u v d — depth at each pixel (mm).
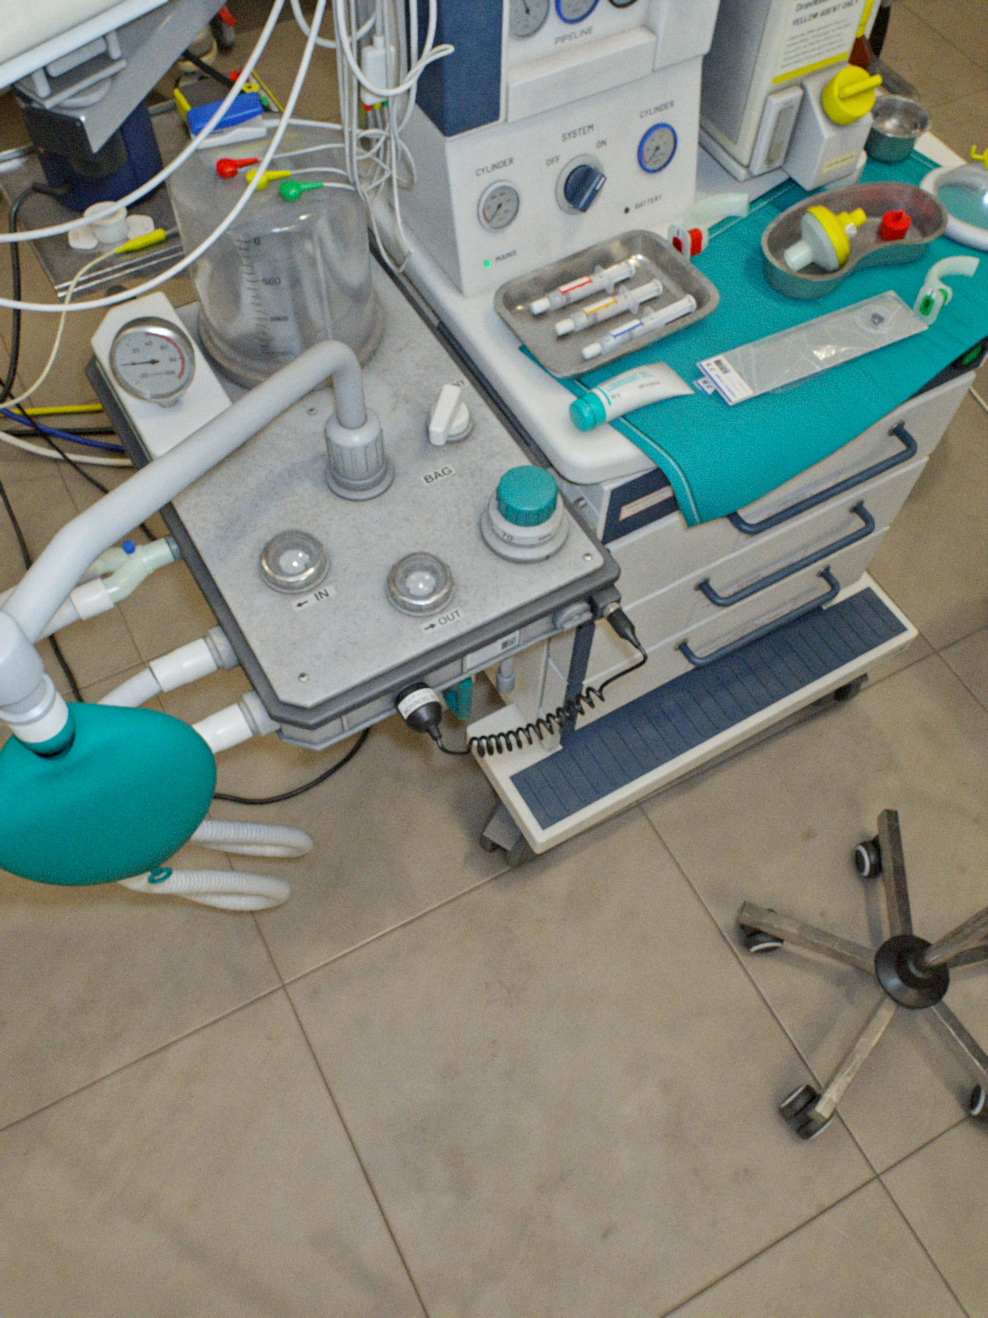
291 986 1538
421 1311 1346
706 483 945
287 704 833
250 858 1630
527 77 898
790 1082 1489
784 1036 1519
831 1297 1364
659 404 959
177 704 1756
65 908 1586
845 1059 1400
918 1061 1507
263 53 2637
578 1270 1372
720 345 996
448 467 941
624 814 1679
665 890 1620
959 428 2087
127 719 629
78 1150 1427
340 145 863
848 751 1741
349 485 913
